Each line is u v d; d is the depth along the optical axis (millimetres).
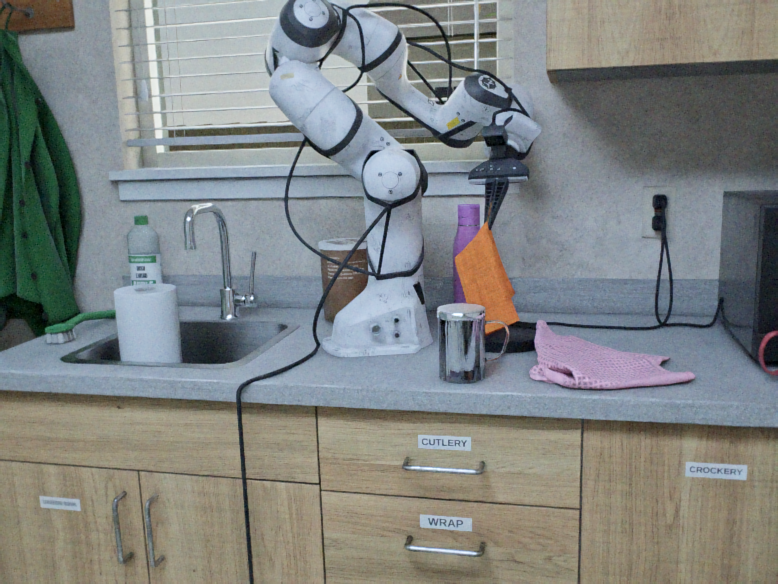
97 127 1987
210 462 1409
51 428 1475
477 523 1312
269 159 1998
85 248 2064
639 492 1237
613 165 1718
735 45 1330
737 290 1461
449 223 1827
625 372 1296
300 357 1479
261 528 1411
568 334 1587
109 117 1974
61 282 1955
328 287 1327
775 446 1175
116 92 1957
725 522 1215
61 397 1456
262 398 1334
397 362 1425
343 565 1387
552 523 1281
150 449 1433
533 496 1280
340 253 1708
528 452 1267
